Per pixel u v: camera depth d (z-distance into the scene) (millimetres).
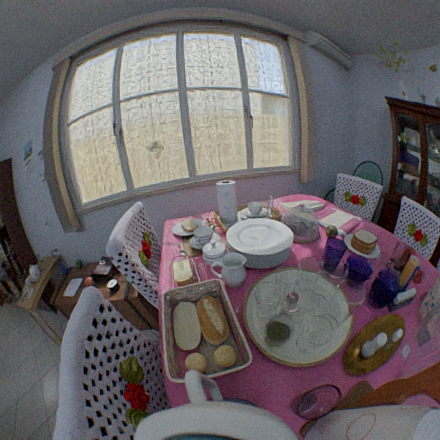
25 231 615
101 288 759
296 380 178
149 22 302
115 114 727
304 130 1112
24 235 588
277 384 181
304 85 883
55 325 639
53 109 366
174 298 380
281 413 107
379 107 851
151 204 1077
